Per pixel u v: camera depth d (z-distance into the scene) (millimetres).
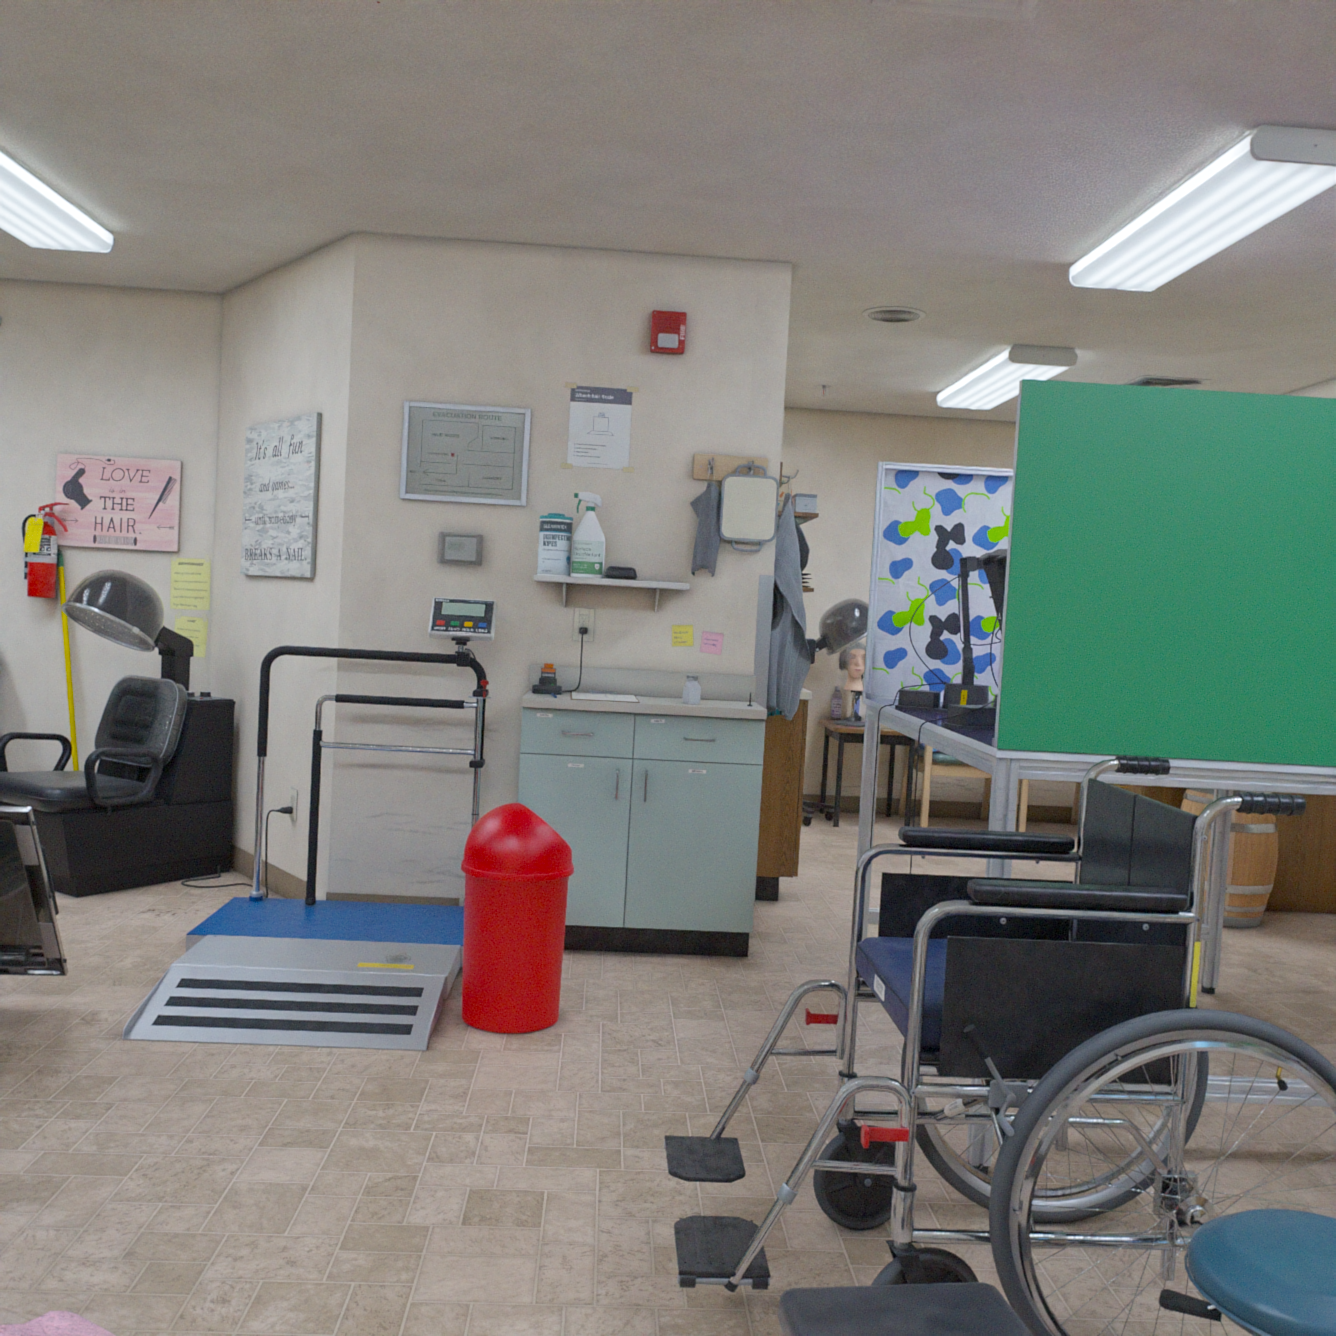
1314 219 3628
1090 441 2569
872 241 4075
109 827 4607
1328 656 2609
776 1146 2746
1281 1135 2965
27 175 3793
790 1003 2363
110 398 5317
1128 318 4881
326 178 3753
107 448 5327
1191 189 3310
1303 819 5425
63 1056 3032
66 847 4474
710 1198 2485
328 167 3655
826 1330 1412
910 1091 1896
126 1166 2482
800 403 7246
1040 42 2630
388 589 4369
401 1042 3225
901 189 3570
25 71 3079
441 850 4425
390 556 4364
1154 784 2626
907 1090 1883
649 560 4409
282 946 3750
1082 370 5898
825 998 3834
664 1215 2405
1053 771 2627
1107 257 3883
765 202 3748
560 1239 2292
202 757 4941
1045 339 5311
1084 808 2361
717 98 3009
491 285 4333
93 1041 3141
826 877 5624
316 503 4511
